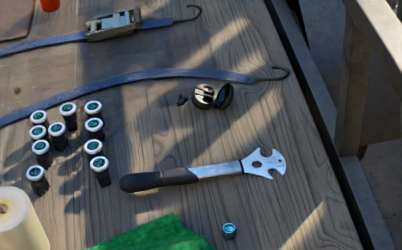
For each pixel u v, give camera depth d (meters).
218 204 0.910
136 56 1.181
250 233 0.867
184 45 1.198
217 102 1.064
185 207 0.910
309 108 1.093
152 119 1.052
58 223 0.900
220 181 0.942
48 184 0.945
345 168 0.926
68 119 1.024
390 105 1.201
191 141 1.008
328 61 1.166
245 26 1.228
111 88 1.117
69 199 0.933
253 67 1.132
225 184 0.937
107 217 0.907
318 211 0.884
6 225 0.770
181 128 1.032
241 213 0.894
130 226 0.892
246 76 1.107
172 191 0.934
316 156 0.962
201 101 1.037
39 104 1.094
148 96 1.096
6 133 1.051
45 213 0.916
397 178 1.558
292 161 0.958
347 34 0.804
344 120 0.887
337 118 0.922
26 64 1.193
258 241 0.856
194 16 1.252
